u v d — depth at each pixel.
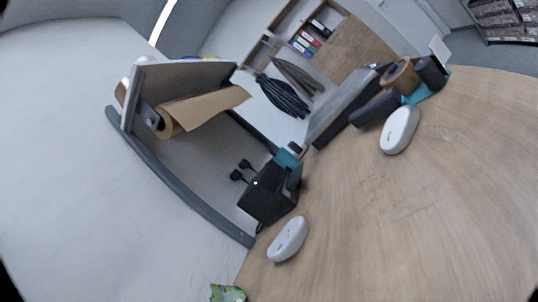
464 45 1.105
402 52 1.830
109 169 0.362
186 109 0.479
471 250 0.064
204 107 0.546
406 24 1.756
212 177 0.612
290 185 0.459
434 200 0.137
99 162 0.347
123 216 0.315
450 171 0.137
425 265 0.096
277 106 2.432
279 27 2.108
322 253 0.235
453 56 1.264
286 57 2.252
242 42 2.300
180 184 0.468
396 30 1.742
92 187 0.292
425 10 1.538
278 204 0.454
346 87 0.619
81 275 0.137
